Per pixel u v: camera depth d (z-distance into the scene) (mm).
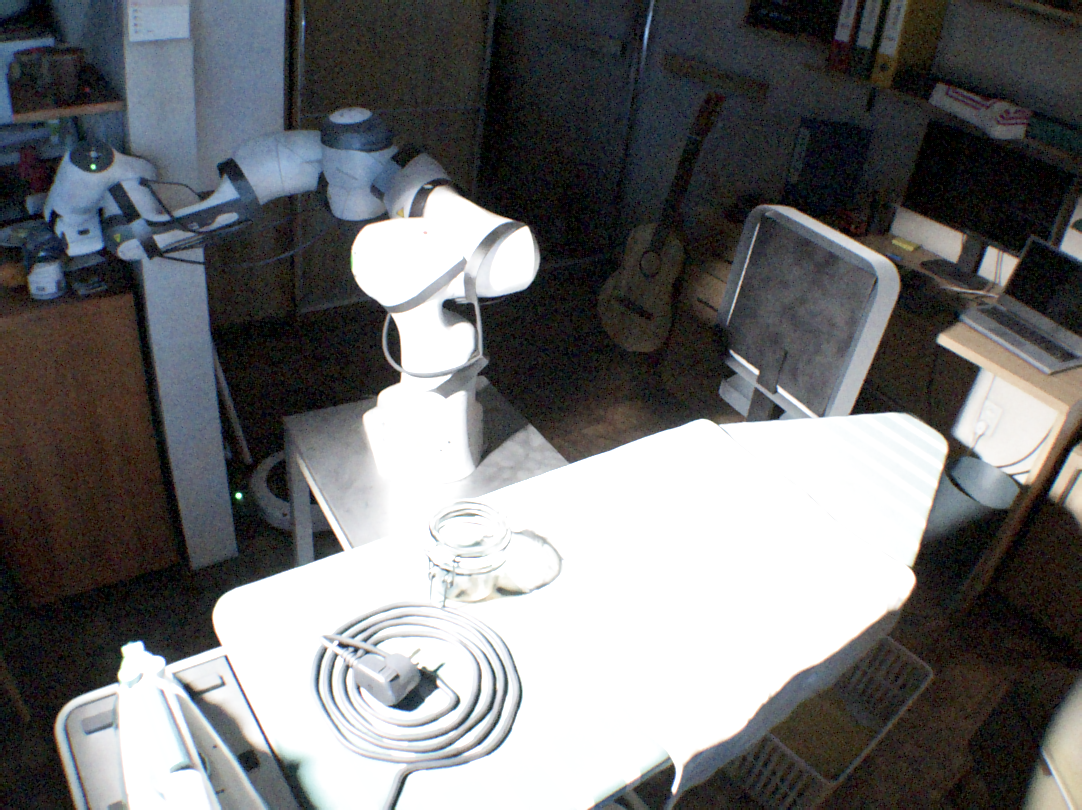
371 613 720
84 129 1892
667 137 3365
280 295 2889
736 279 1880
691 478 968
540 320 3315
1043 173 1993
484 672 685
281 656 668
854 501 968
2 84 1944
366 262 983
